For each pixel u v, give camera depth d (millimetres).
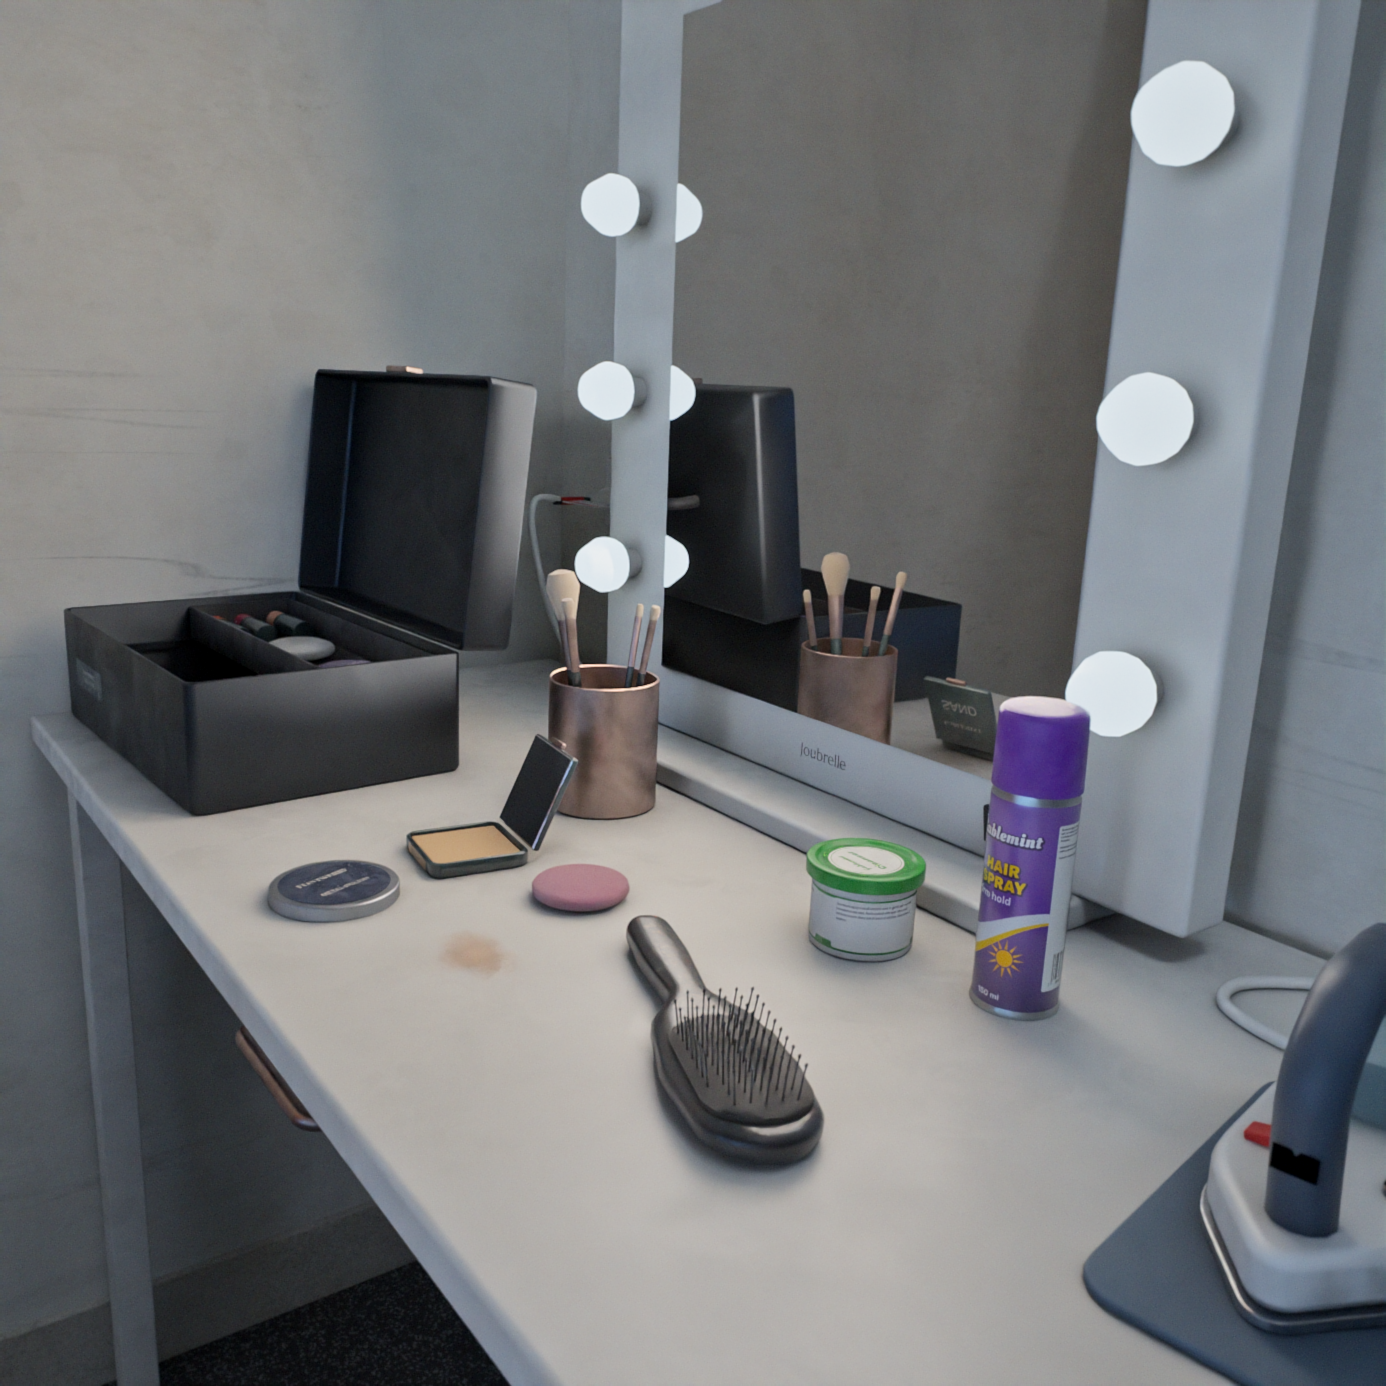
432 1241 486
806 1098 549
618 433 1135
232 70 1162
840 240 880
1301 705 776
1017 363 769
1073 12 711
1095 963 736
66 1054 1268
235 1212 1416
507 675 1384
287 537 1286
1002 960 662
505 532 1024
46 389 1130
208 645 1174
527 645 1480
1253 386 652
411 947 722
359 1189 1506
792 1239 488
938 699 853
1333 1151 433
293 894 765
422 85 1267
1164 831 724
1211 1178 493
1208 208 661
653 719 948
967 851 851
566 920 766
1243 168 643
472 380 1015
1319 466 751
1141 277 697
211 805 918
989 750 821
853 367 883
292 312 1241
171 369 1187
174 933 1306
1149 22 676
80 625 1095
